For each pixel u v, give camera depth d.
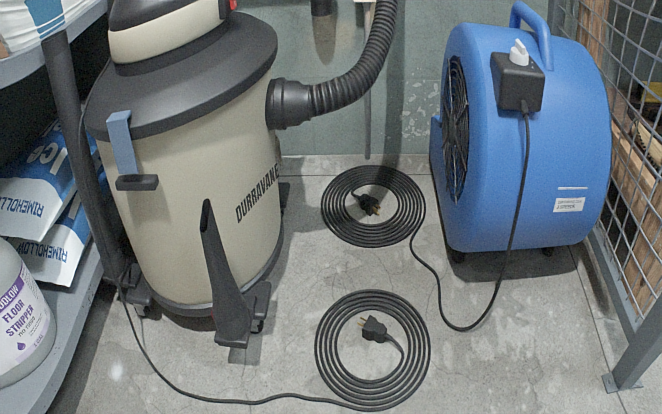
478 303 0.808
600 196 0.633
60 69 0.515
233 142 0.614
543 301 0.787
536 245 0.748
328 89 0.685
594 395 0.589
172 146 0.546
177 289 0.695
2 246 0.486
